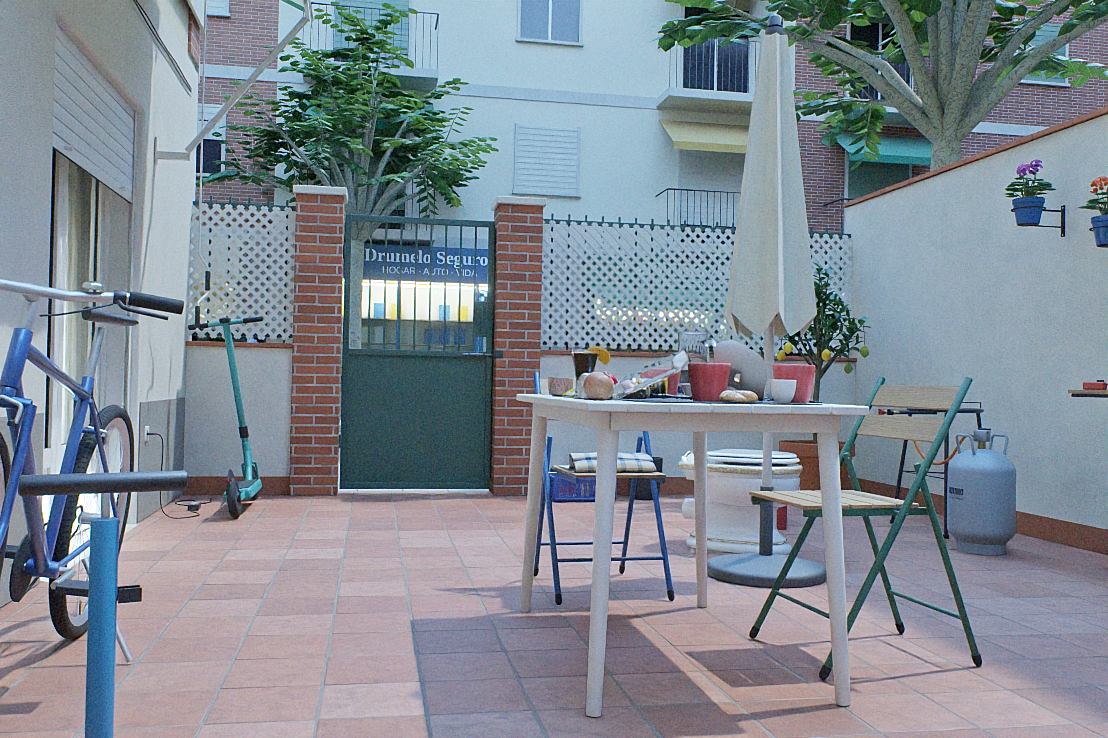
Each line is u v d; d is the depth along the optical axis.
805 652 2.798
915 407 2.816
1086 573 4.094
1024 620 3.238
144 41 4.893
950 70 8.651
